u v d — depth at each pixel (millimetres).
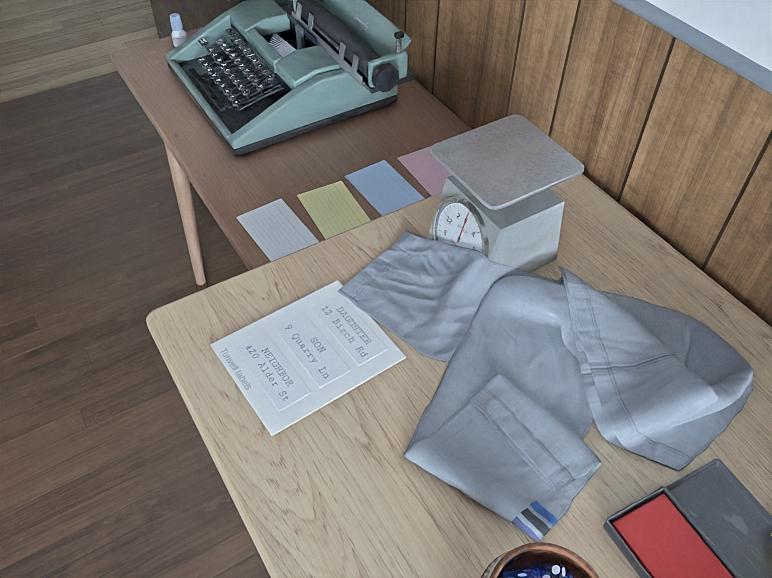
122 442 1546
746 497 668
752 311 853
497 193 734
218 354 774
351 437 709
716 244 861
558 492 666
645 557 618
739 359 764
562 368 764
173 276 1876
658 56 825
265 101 1202
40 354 1701
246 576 1358
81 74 2521
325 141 1165
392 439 708
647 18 768
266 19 1229
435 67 1254
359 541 639
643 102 872
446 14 1162
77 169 2167
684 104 820
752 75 686
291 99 1107
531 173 756
